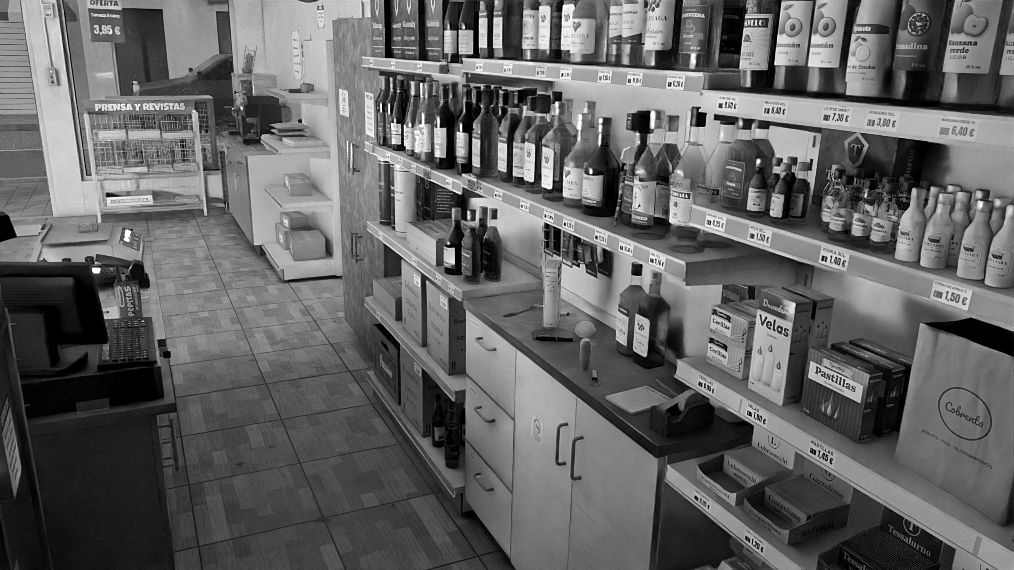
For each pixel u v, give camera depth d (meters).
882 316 1.560
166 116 8.317
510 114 2.557
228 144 7.355
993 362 1.088
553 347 2.303
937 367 1.172
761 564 1.718
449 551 2.826
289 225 6.261
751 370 1.503
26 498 1.932
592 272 2.453
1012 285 1.038
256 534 2.900
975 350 1.111
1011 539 1.061
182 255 6.605
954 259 1.136
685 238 1.795
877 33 1.171
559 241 2.679
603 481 1.997
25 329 2.055
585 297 2.612
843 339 1.654
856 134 1.464
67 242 3.309
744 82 1.436
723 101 1.442
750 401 1.461
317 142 5.795
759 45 1.401
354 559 2.772
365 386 4.167
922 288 1.113
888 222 1.181
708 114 1.962
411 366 3.371
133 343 2.286
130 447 2.179
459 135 2.734
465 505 3.017
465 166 2.756
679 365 1.651
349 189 4.447
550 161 2.153
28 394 2.060
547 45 2.096
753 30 1.402
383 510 3.066
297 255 5.968
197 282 5.882
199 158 7.875
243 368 4.361
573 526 2.175
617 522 1.956
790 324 1.398
